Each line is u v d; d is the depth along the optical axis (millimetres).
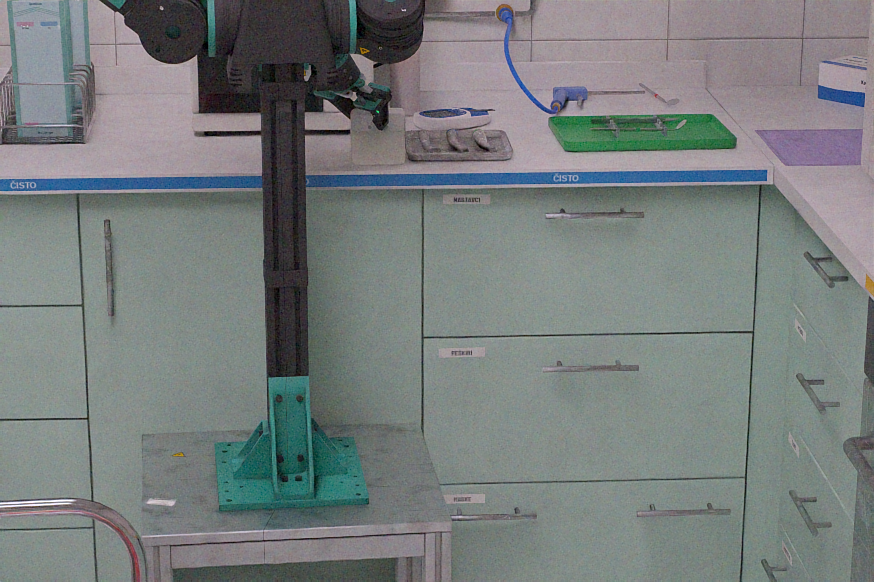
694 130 3561
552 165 3344
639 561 3578
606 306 3439
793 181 3254
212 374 3432
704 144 3443
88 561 3514
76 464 3463
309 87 3648
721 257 3427
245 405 3451
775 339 3485
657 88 3898
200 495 3170
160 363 3421
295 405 3173
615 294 3434
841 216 3063
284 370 3162
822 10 3892
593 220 3395
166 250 3365
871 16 3178
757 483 3560
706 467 3535
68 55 3521
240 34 2978
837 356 3133
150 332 3404
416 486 3206
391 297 3413
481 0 3846
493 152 3363
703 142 3441
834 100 3798
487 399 3474
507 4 3847
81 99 3636
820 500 3245
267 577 3545
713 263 3429
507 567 3566
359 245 3383
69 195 3327
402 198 3365
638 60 3898
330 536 3064
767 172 3349
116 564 3520
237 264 3380
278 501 3124
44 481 3468
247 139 3505
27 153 3409
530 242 3399
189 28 2977
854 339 3034
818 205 3120
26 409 3428
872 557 2828
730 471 3540
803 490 3355
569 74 3879
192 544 3045
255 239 3369
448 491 3518
